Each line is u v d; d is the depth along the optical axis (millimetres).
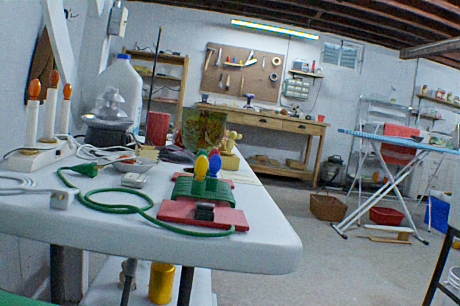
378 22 4056
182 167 880
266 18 4949
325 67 4987
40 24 2468
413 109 4949
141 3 4705
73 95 1092
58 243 430
